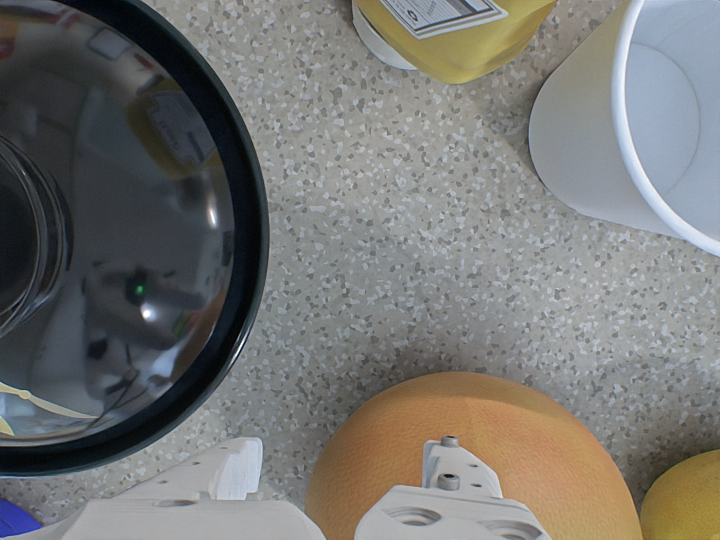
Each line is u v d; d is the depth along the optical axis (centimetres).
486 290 22.6
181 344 14.3
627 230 22.5
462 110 21.6
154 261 13.3
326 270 22.3
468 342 22.9
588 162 16.0
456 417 16.2
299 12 21.0
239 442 12.7
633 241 22.5
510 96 21.6
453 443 12.8
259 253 14.8
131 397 14.4
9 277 12.6
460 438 15.6
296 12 21.0
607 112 13.8
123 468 23.1
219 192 14.1
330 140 21.6
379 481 15.7
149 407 15.0
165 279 13.5
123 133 12.9
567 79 17.2
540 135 19.9
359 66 21.3
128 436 16.1
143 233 13.1
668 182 21.4
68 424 14.3
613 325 23.0
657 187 21.4
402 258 22.3
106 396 14.1
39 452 15.3
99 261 12.8
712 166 20.2
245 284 15.3
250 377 22.8
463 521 6.1
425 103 21.6
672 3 17.7
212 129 14.3
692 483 20.7
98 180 12.7
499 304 22.7
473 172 22.0
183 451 23.1
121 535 5.7
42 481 23.1
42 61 12.6
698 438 23.8
